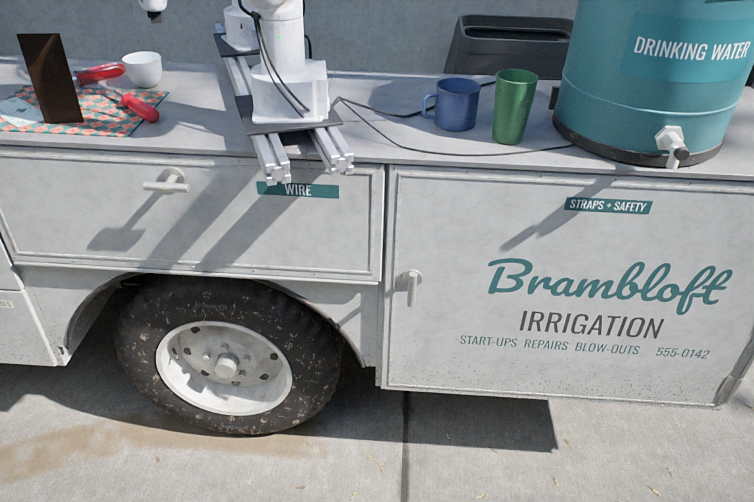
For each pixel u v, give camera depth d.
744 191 1.070
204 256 1.246
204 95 1.293
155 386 1.596
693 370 1.351
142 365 1.548
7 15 2.521
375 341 1.384
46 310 1.394
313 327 1.457
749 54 0.966
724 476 1.660
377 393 1.874
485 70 2.069
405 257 1.212
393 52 2.507
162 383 1.590
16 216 1.215
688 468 1.678
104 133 1.124
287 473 1.640
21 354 1.472
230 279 1.394
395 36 2.467
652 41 0.946
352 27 2.456
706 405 1.415
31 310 1.380
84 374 1.913
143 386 1.597
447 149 1.106
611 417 1.816
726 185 1.067
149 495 1.580
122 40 2.553
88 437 1.722
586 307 1.260
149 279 1.462
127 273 1.305
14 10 2.507
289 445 1.713
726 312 1.243
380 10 2.409
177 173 1.121
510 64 2.055
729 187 1.069
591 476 1.651
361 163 1.091
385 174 1.117
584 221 1.132
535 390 1.426
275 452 1.694
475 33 2.311
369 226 1.172
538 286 1.234
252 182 1.129
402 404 1.841
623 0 0.948
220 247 1.228
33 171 1.147
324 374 1.529
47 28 2.543
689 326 1.273
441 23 2.423
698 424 1.802
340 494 1.593
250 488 1.602
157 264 1.267
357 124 1.187
